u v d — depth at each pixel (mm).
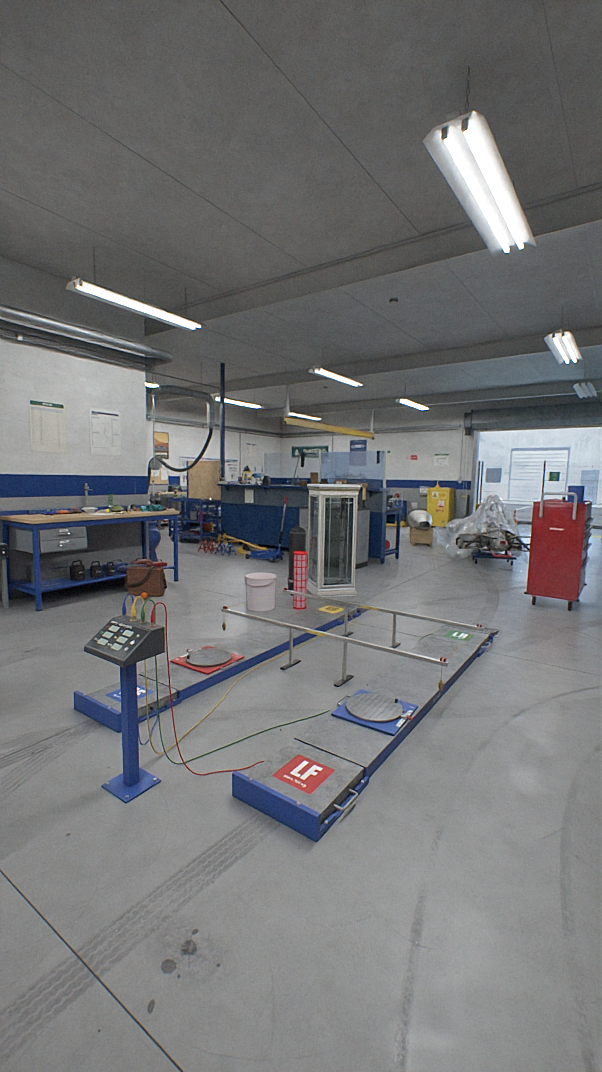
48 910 1451
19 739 2380
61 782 2054
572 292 5362
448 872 1616
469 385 10716
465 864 1650
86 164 3281
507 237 3457
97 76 2554
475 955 1335
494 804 1959
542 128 2878
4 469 4867
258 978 1264
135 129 2941
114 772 2129
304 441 15788
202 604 4935
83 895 1505
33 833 1760
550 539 4889
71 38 2333
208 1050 1104
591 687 3090
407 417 13629
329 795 1892
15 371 4876
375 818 1867
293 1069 1071
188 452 13024
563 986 1257
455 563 7602
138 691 2773
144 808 1902
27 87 2634
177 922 1419
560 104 2688
